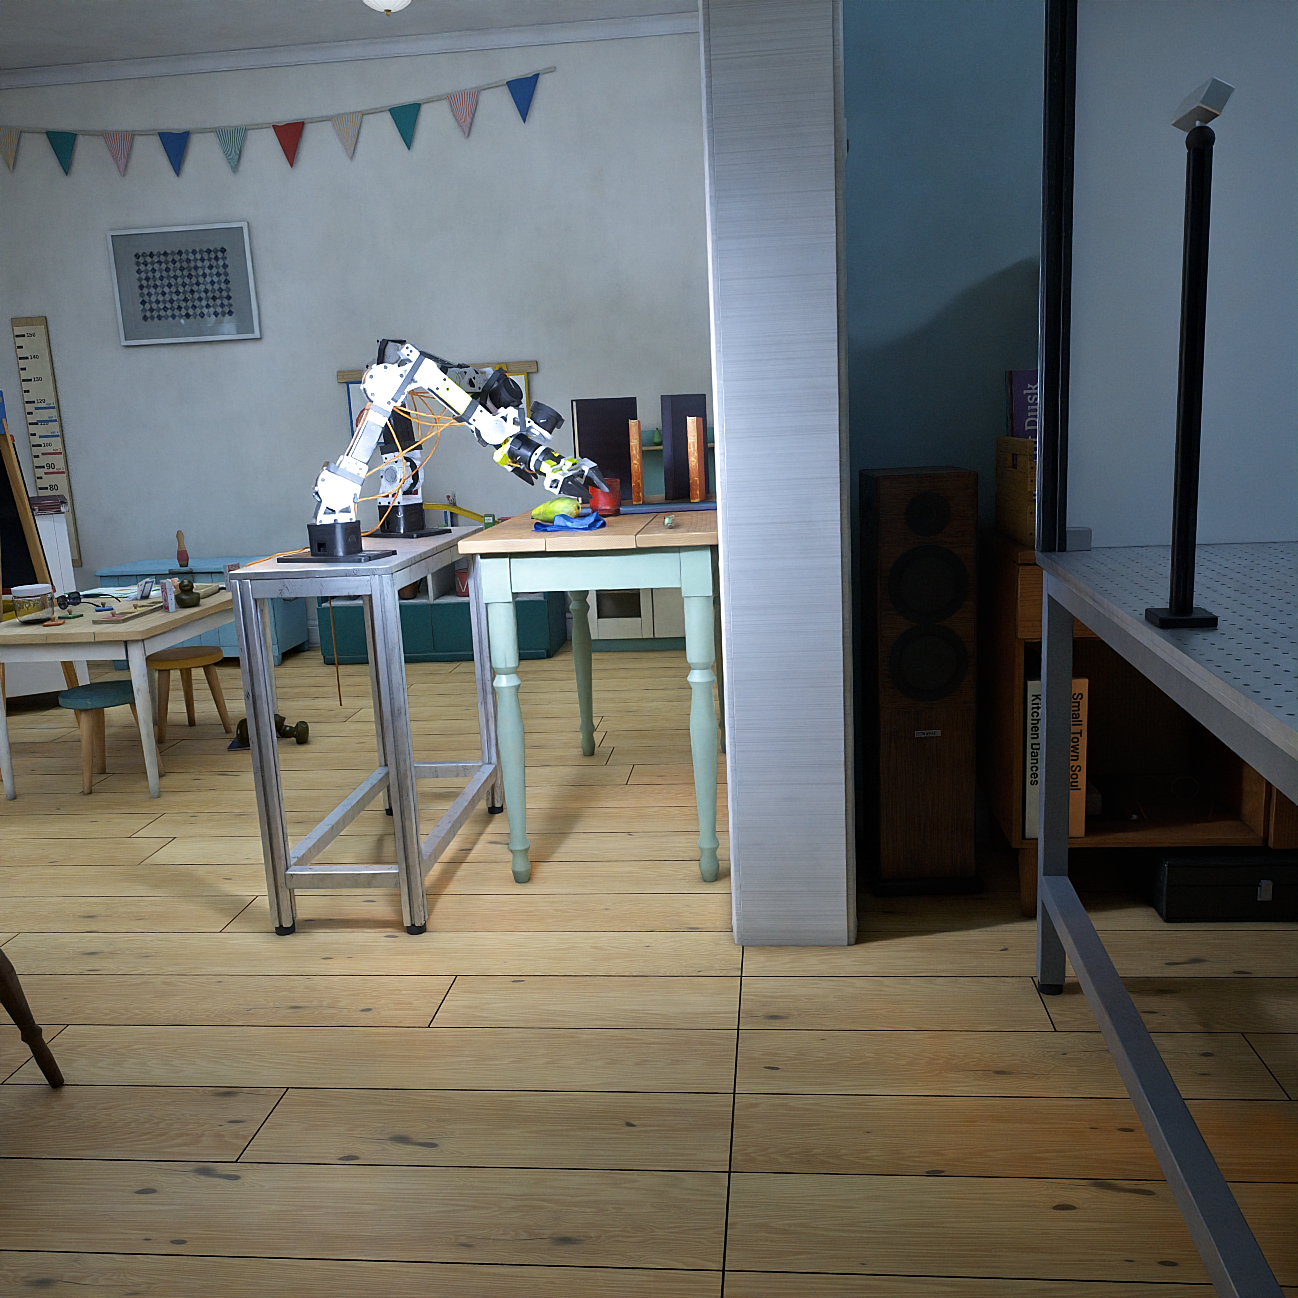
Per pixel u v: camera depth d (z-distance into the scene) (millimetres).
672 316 5178
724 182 2021
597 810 3127
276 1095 1867
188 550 5615
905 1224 1507
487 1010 2102
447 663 5102
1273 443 1876
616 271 5163
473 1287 1434
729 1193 1583
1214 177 1810
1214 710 1101
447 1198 1601
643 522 2677
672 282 5149
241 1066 1957
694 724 2543
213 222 5290
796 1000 2084
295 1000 2172
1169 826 2357
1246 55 1771
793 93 1982
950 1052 1896
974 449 2617
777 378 2078
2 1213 1614
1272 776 961
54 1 4409
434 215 5190
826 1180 1599
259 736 2371
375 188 5191
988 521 2646
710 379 5217
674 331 5190
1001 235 2522
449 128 5109
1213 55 1777
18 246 5398
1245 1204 1513
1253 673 1063
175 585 3781
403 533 2808
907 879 2507
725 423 2103
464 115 5076
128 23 4683
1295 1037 1891
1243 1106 1718
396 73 5085
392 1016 2097
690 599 2485
